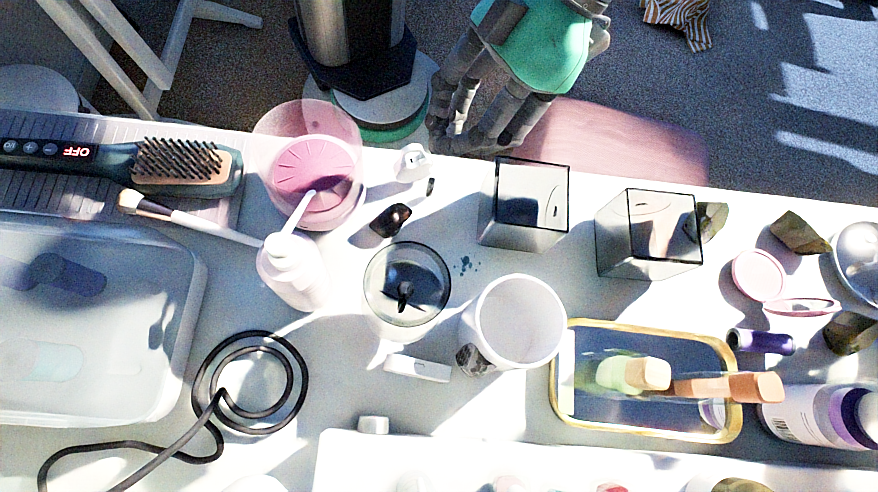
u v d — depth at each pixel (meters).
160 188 0.470
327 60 1.255
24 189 0.474
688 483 0.402
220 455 0.412
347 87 1.262
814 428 0.416
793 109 1.613
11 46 1.069
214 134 0.517
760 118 1.584
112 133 0.503
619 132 0.951
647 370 0.385
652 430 0.460
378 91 1.269
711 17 1.716
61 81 0.950
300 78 1.441
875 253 0.539
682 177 0.929
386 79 1.284
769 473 0.412
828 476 0.417
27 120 0.499
